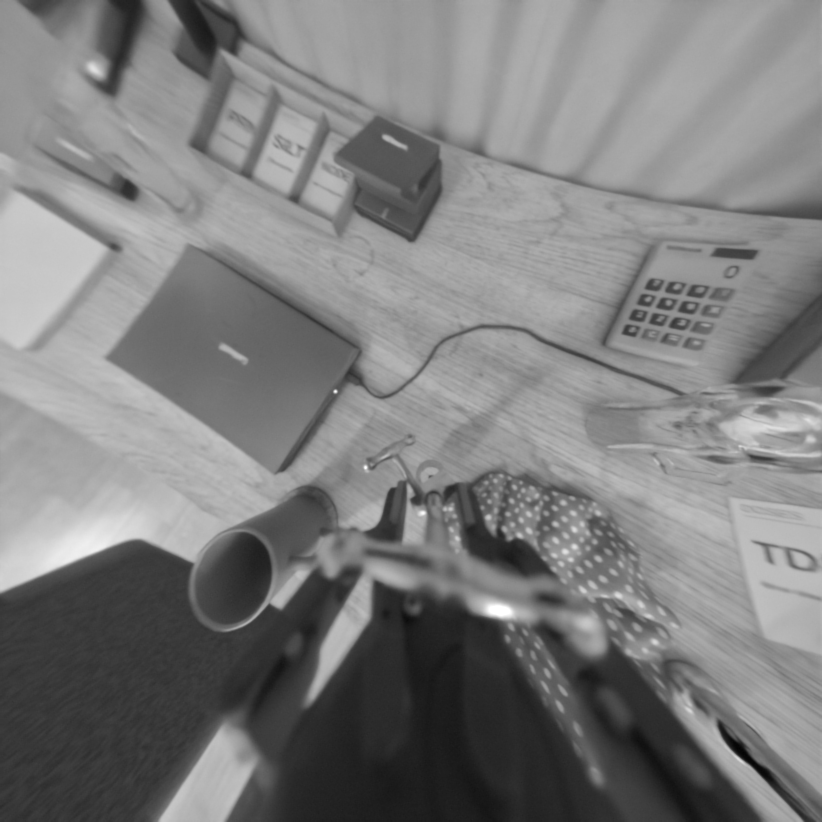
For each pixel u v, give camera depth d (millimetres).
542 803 54
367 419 300
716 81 242
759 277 260
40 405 364
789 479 240
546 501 255
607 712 64
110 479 1204
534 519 231
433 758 58
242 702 67
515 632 238
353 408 304
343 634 982
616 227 282
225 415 303
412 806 54
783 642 230
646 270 263
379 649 68
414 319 305
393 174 254
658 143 276
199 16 359
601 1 228
